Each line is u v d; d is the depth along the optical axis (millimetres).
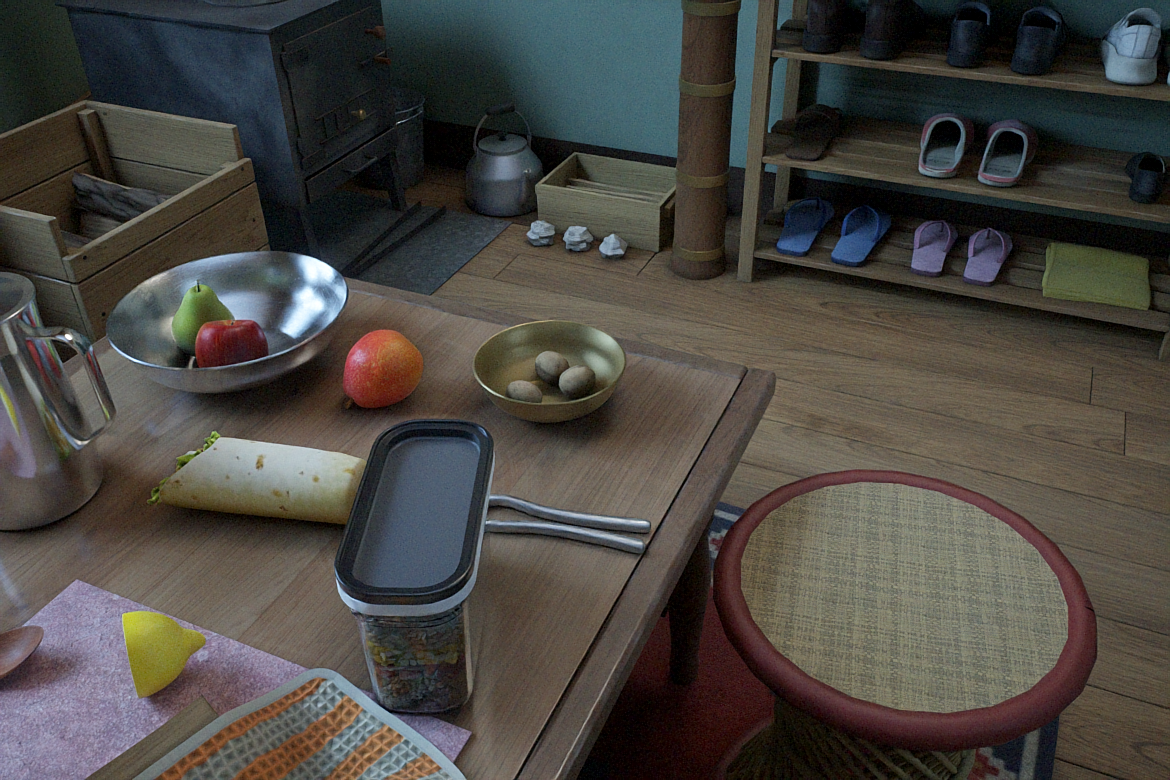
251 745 645
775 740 1013
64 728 703
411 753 678
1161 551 1443
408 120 2387
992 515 939
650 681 1265
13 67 2372
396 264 2180
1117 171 1856
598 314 2002
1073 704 1234
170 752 622
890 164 1924
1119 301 1856
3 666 744
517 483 912
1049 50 1675
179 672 719
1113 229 2021
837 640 826
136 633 698
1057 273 1939
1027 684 782
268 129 1990
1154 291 2037
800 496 971
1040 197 1772
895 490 974
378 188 2498
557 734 695
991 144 1866
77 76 2534
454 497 719
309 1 2006
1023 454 1625
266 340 1028
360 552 673
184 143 1877
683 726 1210
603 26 2237
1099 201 1754
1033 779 1139
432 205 2427
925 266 1963
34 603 803
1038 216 2067
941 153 1902
